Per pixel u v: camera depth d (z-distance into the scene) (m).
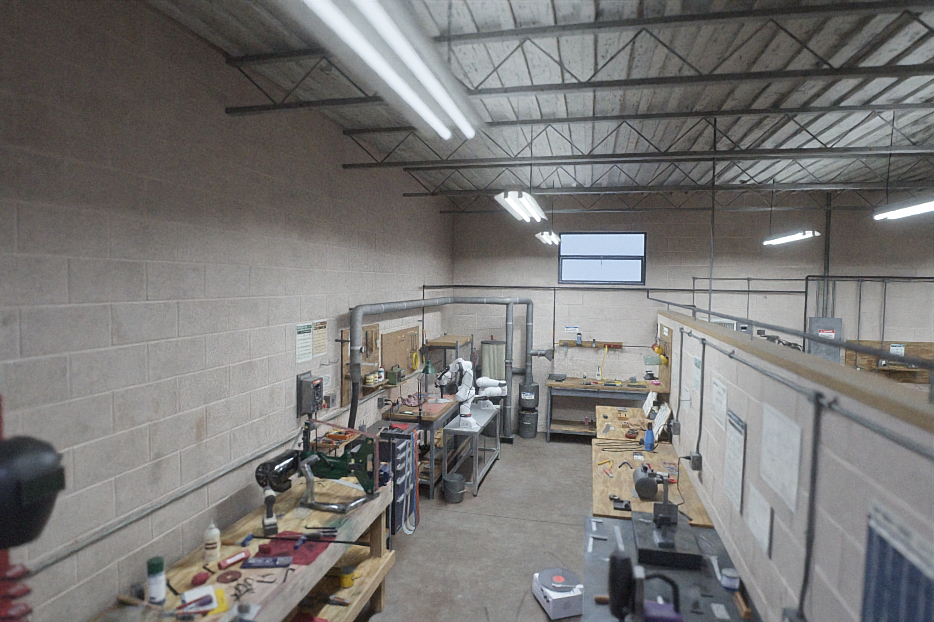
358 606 3.089
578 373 7.958
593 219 7.816
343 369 4.627
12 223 1.926
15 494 1.322
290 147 3.753
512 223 8.090
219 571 2.466
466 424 5.727
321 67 3.190
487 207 8.168
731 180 6.519
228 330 3.156
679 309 7.595
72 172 2.155
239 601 2.226
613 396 7.295
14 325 1.943
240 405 3.278
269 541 2.768
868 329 7.050
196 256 2.876
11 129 1.910
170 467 2.722
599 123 4.357
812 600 1.718
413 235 6.431
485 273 8.217
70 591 2.175
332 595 3.069
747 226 7.344
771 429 2.166
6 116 1.890
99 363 2.304
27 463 1.351
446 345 6.734
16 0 1.906
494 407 6.625
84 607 2.239
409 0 2.408
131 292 2.464
